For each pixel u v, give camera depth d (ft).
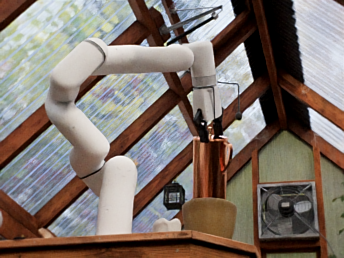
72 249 5.383
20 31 8.944
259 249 14.242
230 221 6.003
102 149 6.418
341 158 14.914
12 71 9.204
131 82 11.253
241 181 15.268
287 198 14.133
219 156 7.105
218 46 12.074
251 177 15.257
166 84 11.992
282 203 14.069
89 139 6.407
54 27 9.273
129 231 6.190
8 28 8.752
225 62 12.874
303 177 14.977
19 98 9.601
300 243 14.103
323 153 15.061
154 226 5.658
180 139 13.466
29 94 9.751
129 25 10.300
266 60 13.114
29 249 5.475
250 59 13.416
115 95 11.086
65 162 11.241
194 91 6.981
